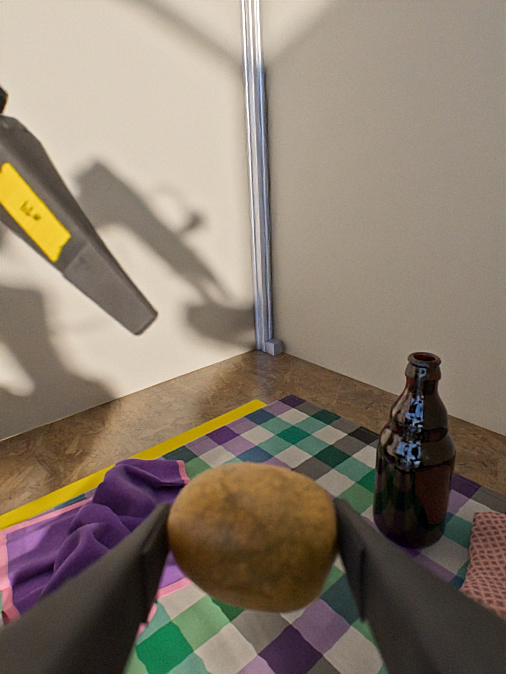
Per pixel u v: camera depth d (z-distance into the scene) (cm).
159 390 78.4
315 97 70.6
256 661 32.9
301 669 32.2
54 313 65.7
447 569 40.0
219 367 87.1
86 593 7.8
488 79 50.8
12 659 5.9
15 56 55.0
